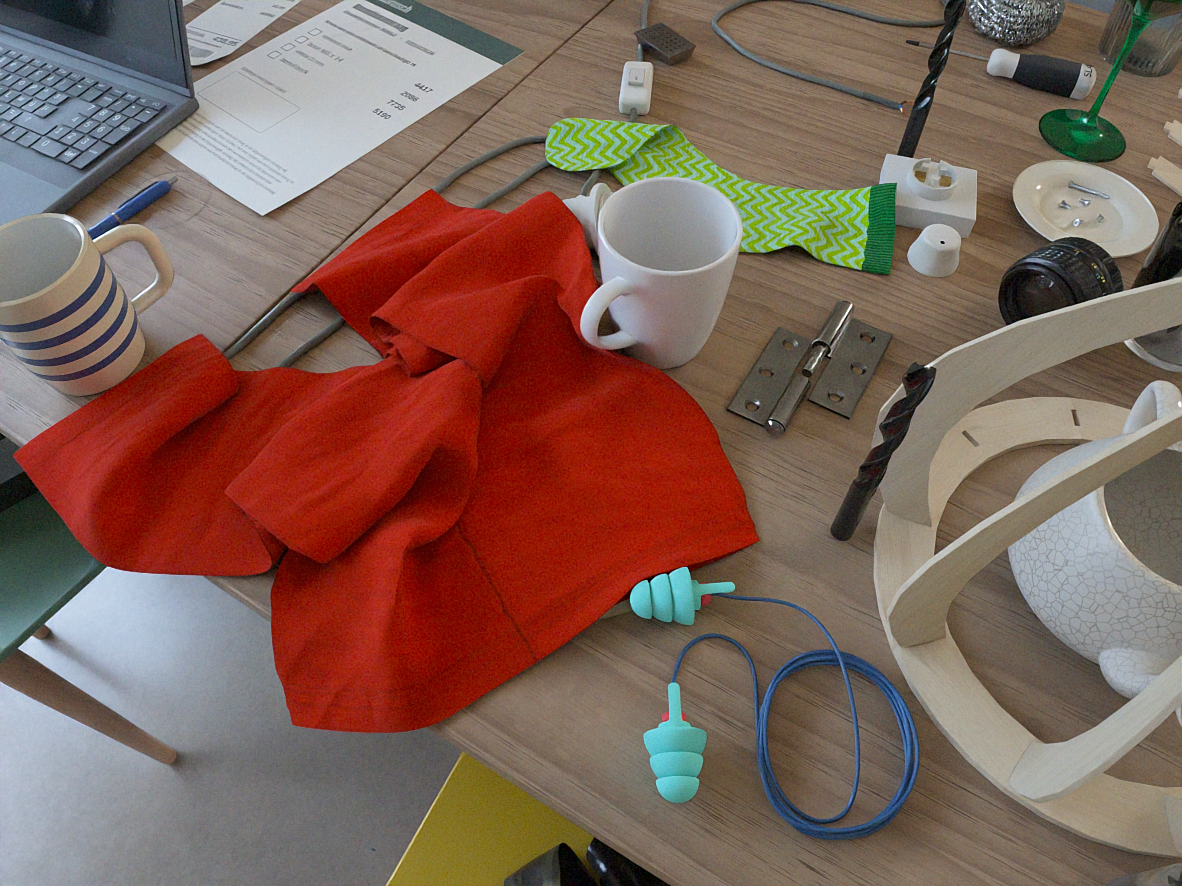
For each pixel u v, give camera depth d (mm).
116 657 1215
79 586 790
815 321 569
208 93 734
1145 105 708
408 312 539
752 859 383
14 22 764
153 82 717
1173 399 435
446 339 519
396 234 617
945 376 379
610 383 529
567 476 486
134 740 1027
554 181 655
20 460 514
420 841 658
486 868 646
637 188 501
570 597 449
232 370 529
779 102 710
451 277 566
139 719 1163
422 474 483
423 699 421
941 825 389
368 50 766
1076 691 423
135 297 552
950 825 389
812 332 563
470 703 425
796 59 747
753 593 458
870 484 423
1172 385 443
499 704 426
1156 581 369
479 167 666
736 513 481
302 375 543
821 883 376
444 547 470
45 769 1123
